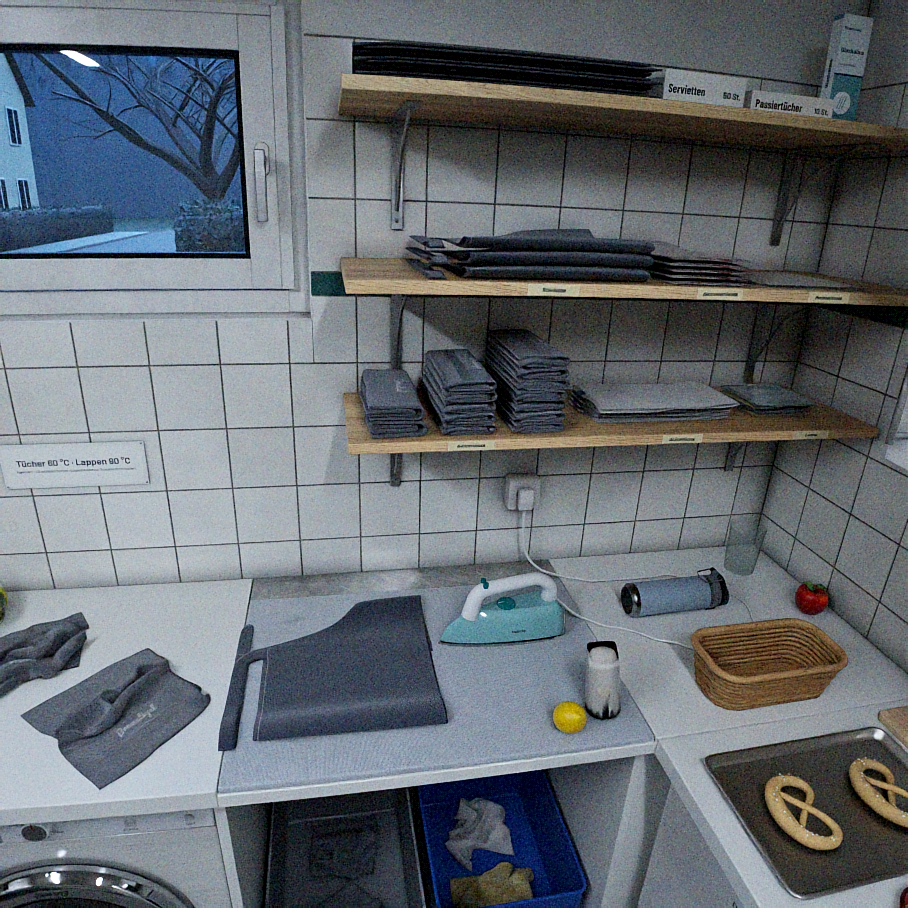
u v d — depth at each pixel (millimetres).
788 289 1134
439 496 1603
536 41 1255
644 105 1026
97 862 1137
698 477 1727
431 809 1878
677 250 1264
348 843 1758
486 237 1015
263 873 1488
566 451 1621
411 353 1452
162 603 1474
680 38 1300
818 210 1500
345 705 1180
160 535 1505
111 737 1092
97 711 1131
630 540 1765
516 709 1205
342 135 1257
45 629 1355
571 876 1513
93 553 1491
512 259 1035
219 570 1569
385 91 953
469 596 1352
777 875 887
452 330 1449
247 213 1347
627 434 1260
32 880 1076
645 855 1353
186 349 1357
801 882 889
